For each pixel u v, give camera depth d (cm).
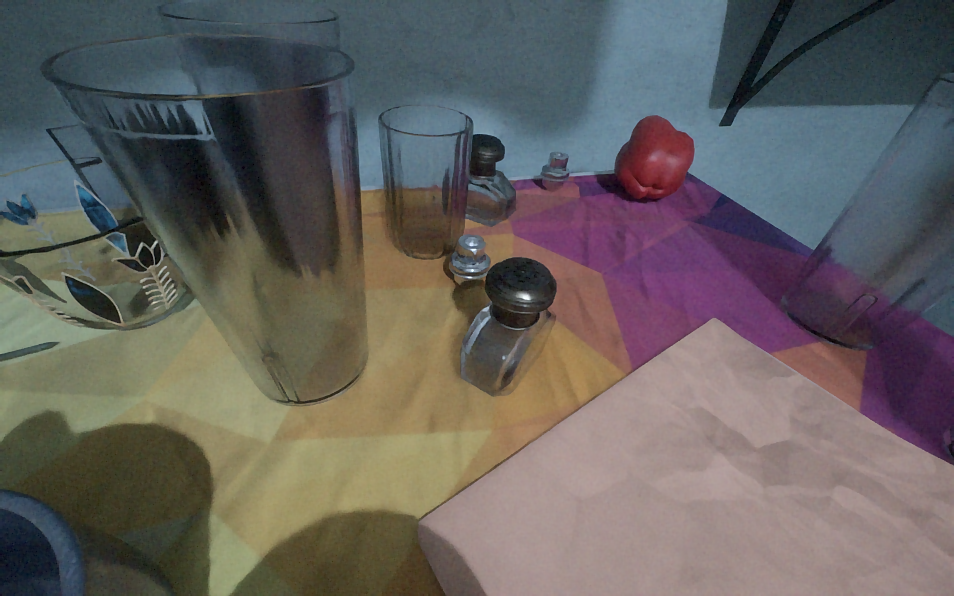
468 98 48.1
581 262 32.9
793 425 22.2
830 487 19.6
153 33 36.1
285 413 20.6
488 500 17.9
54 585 13.4
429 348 24.7
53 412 19.8
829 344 27.6
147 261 20.7
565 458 19.7
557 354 25.1
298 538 16.4
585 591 15.7
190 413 20.3
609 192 43.3
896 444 21.7
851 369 25.9
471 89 47.5
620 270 32.4
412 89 45.6
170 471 18.1
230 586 15.1
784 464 20.4
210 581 15.1
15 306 24.8
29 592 13.2
